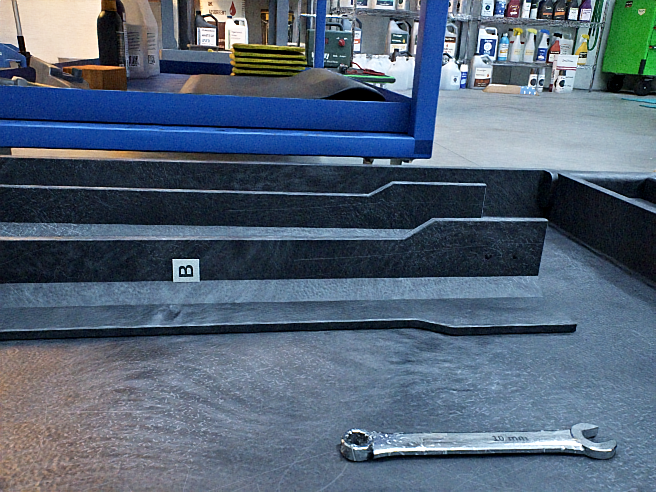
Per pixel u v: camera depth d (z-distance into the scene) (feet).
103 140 2.405
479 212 2.046
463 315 1.497
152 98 2.475
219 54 9.707
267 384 1.195
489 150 6.449
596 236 2.147
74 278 1.454
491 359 1.342
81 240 1.427
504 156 6.119
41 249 1.418
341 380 1.224
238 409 1.110
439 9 2.428
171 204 1.917
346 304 1.523
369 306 1.518
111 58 4.081
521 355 1.368
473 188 2.015
